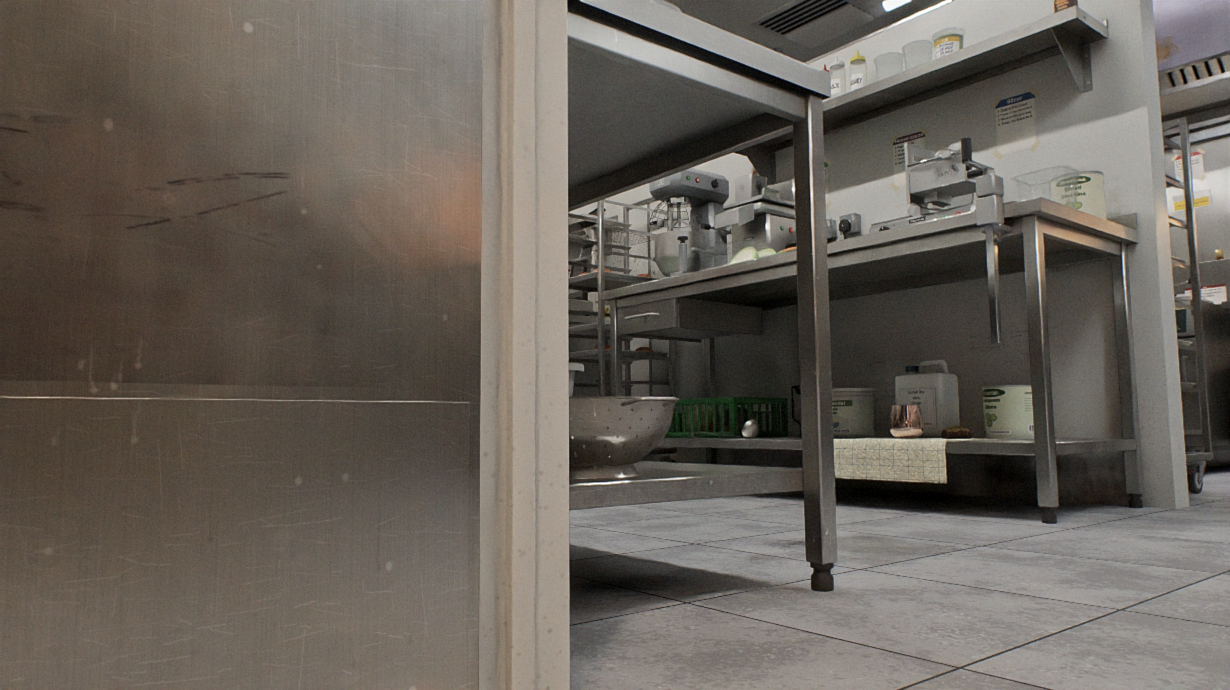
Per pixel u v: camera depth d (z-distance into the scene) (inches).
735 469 56.57
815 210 55.93
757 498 121.11
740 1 189.94
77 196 21.22
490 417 30.56
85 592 20.63
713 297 149.00
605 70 52.72
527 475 30.81
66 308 20.88
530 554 30.62
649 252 177.86
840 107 137.88
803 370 55.65
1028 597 51.44
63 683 20.20
